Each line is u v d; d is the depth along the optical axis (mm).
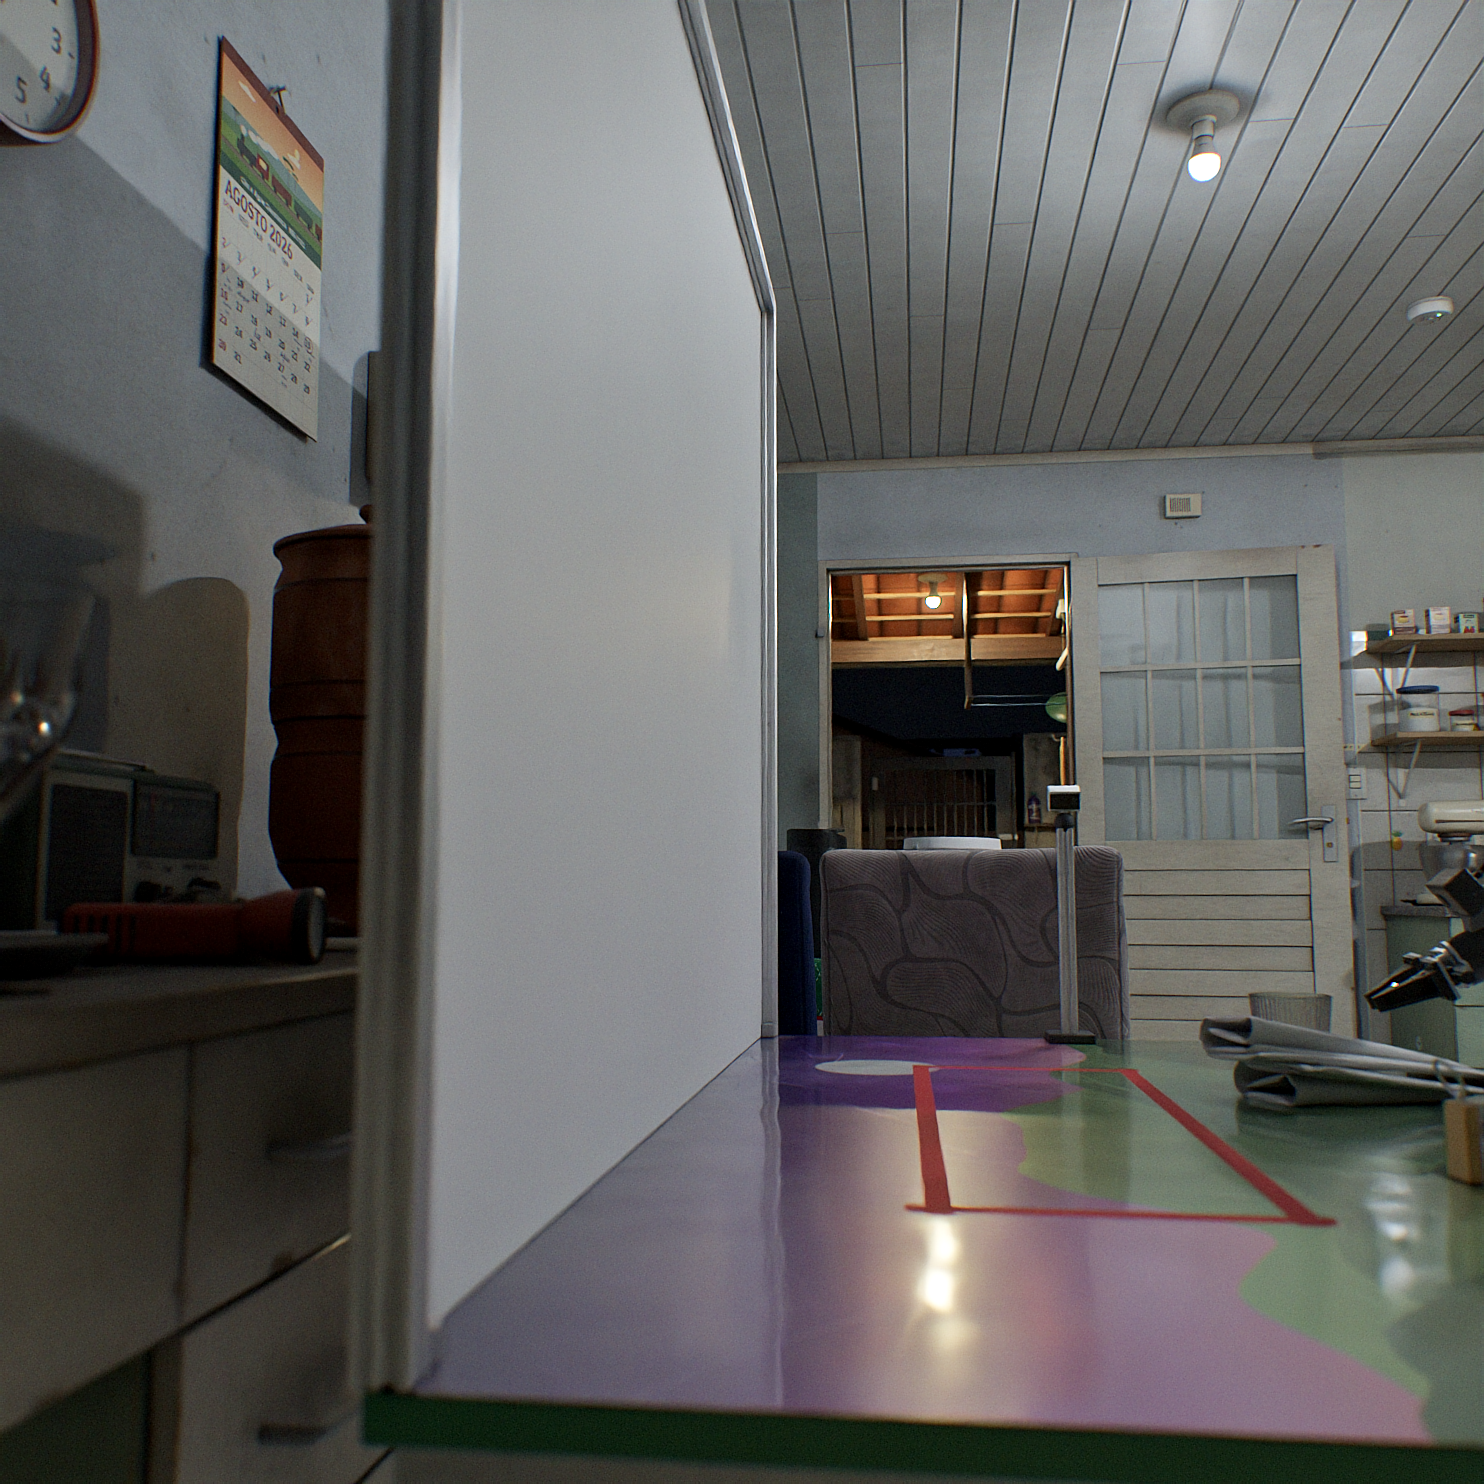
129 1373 665
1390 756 4754
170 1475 667
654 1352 578
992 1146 1058
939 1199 871
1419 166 3056
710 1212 835
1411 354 4111
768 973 1917
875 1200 869
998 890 2070
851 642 7535
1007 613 7327
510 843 739
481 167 705
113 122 1421
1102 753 4823
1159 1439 494
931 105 2822
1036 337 3988
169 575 1516
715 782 1495
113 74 1422
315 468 1892
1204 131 2811
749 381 1861
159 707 1493
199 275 1589
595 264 957
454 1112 644
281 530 1787
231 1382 721
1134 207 3238
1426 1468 482
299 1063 805
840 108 2833
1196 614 4798
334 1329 848
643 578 1112
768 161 3037
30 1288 559
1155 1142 1076
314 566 1565
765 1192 892
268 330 1736
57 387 1322
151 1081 649
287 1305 785
